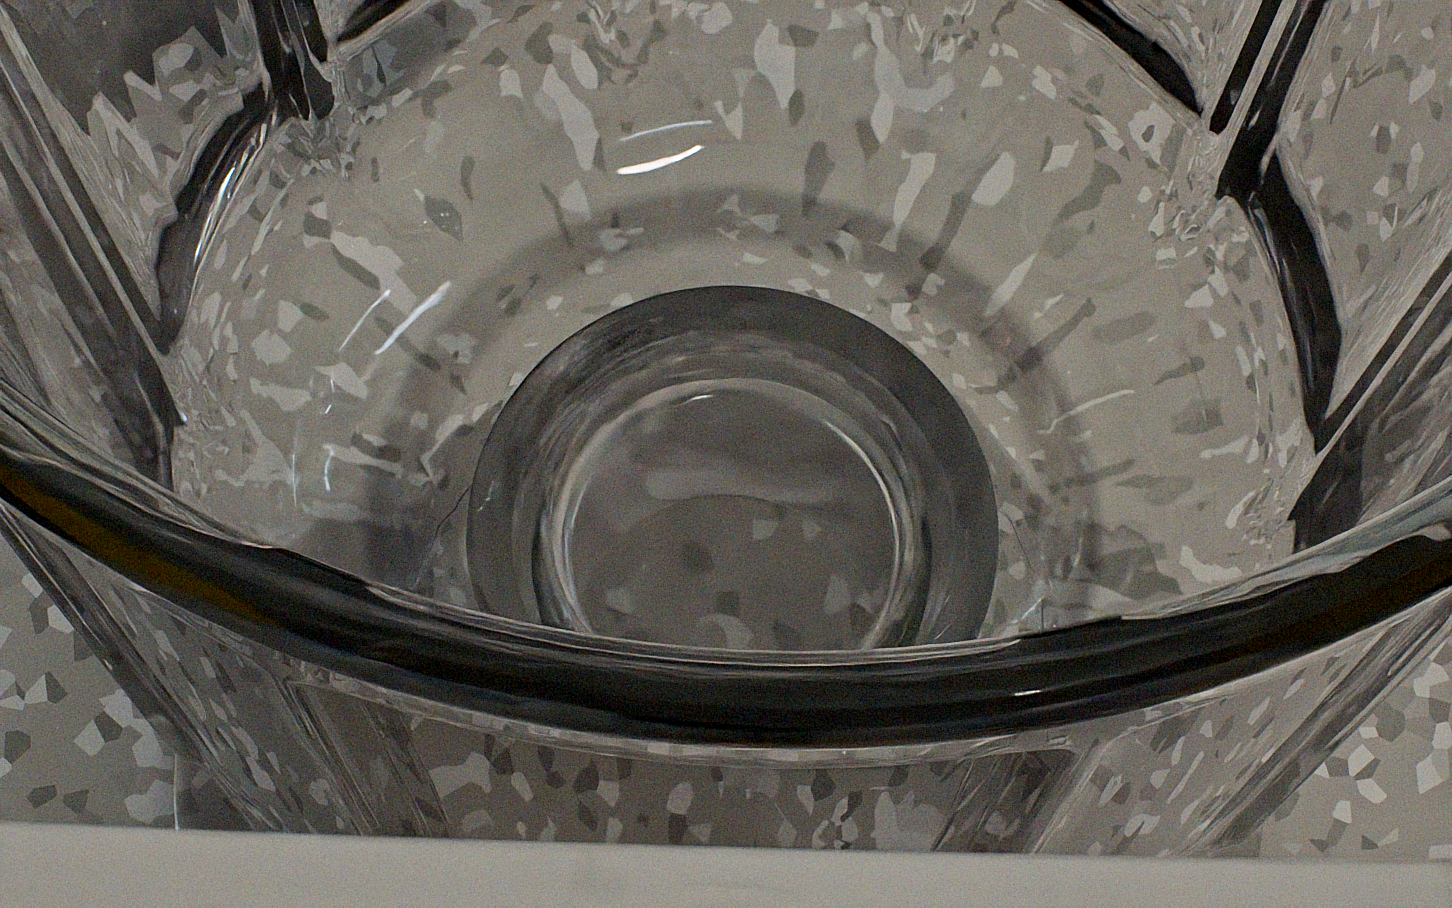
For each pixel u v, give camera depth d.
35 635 0.281
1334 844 0.275
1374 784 0.277
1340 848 0.275
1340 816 0.276
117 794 0.276
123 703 0.279
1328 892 0.053
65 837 0.054
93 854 0.053
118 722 0.278
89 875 0.052
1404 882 0.053
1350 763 0.278
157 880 0.052
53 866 0.052
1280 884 0.053
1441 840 0.275
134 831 0.054
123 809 0.275
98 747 0.277
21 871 0.052
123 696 0.279
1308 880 0.053
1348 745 0.278
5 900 0.051
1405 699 0.280
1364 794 0.277
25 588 0.282
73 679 0.279
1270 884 0.053
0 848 0.053
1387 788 0.277
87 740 0.277
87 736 0.277
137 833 0.054
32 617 0.281
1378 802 0.277
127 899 0.051
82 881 0.052
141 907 0.051
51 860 0.052
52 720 0.278
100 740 0.277
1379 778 0.277
